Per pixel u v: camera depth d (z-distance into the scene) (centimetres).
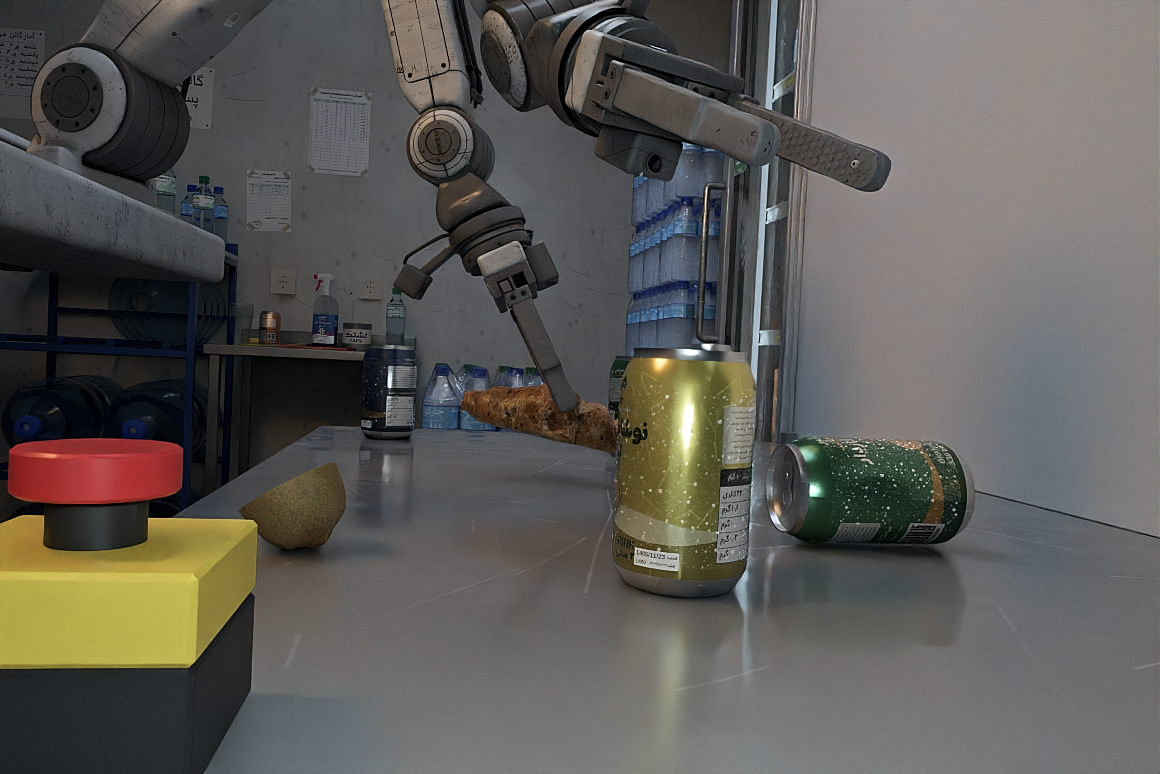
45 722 19.3
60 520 21.4
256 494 61.7
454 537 50.5
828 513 51.0
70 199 57.5
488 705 26.5
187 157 296.7
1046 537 60.3
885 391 101.2
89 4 290.2
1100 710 28.6
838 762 23.8
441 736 24.2
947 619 38.5
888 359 100.9
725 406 39.1
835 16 119.1
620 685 28.6
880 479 51.5
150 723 19.7
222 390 301.1
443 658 30.4
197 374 299.7
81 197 59.0
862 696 28.7
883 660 32.5
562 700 27.1
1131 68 66.7
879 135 105.4
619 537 41.0
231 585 23.2
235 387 301.8
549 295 317.7
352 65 304.0
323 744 23.3
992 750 25.0
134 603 19.5
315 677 28.0
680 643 33.3
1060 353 73.0
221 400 301.2
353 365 307.7
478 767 22.5
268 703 25.8
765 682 29.6
